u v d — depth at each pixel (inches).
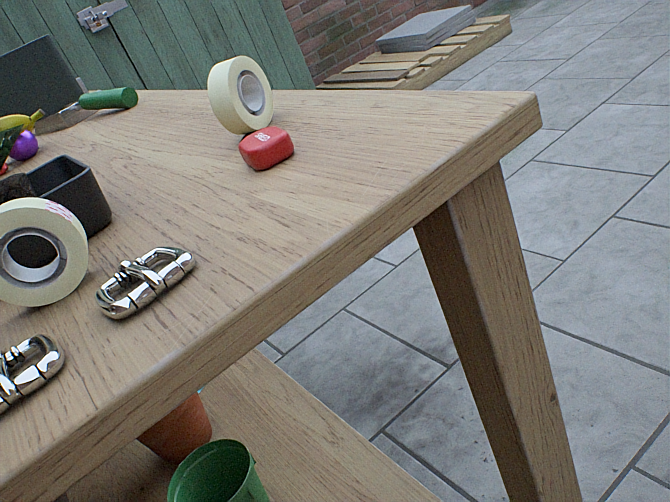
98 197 14.50
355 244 10.06
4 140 14.54
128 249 12.99
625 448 40.73
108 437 8.33
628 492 38.02
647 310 50.43
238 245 10.94
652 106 80.88
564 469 17.78
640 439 40.85
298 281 9.57
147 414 8.59
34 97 39.91
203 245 11.57
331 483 33.67
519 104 11.63
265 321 9.39
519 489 18.26
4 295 11.54
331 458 35.23
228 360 9.17
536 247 63.98
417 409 51.02
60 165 17.42
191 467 33.17
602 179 70.28
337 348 62.36
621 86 89.97
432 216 12.93
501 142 11.55
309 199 11.49
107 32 90.44
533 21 137.94
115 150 22.85
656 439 40.36
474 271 13.10
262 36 105.10
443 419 49.02
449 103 13.06
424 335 58.90
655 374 44.81
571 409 45.09
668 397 42.74
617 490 38.41
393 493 31.55
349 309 67.63
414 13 160.79
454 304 14.52
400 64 129.80
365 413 53.00
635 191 65.71
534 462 16.64
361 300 68.22
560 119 88.32
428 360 55.65
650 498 37.14
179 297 10.06
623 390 44.72
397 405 52.34
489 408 16.48
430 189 10.75
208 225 12.36
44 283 11.93
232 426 41.00
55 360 9.27
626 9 120.20
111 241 13.88
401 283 68.01
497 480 42.44
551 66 108.64
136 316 10.07
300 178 12.63
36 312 11.95
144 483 39.46
